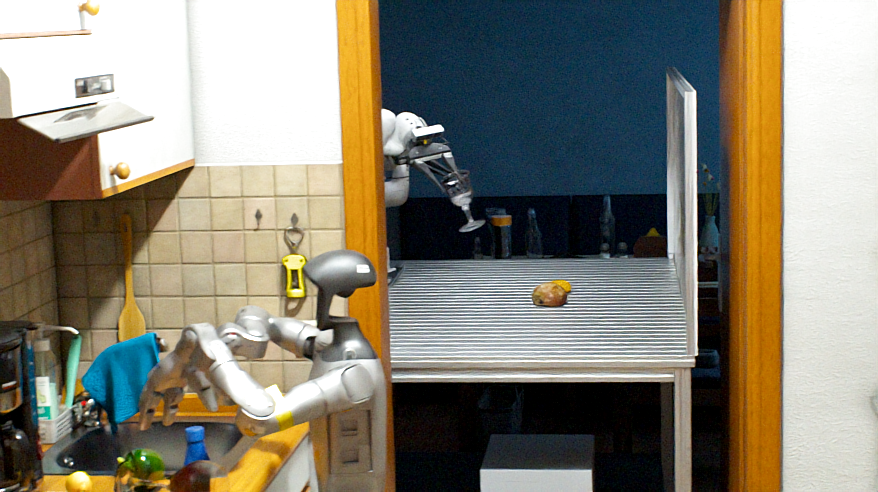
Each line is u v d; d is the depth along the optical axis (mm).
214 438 3436
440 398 7011
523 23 6994
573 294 4544
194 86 3441
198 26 3420
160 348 3307
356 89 3380
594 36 6962
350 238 3433
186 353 2726
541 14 6978
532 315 4253
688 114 3627
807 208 3309
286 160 3440
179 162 3341
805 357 3358
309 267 2836
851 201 3295
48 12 2597
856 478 3384
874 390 3350
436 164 4417
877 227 3296
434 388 7200
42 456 2964
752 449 3393
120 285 3529
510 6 6990
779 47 3251
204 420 3446
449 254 7061
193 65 3434
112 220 3508
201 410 3528
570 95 7017
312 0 3378
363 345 2862
